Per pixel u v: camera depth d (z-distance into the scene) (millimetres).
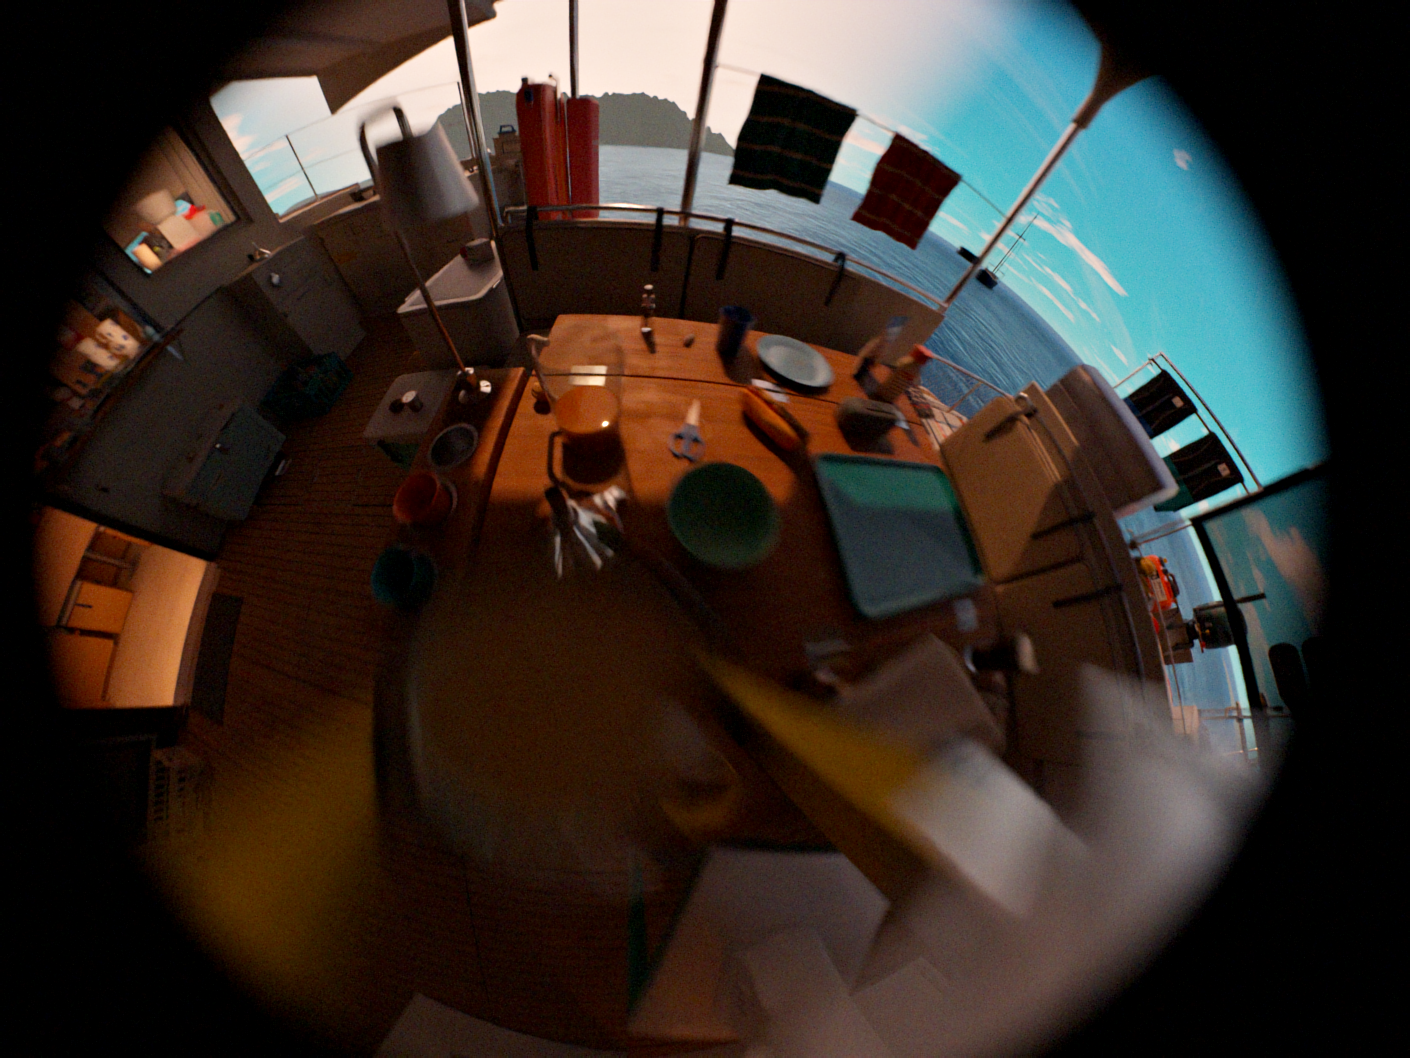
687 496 407
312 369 1075
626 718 58
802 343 644
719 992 142
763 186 610
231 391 665
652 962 182
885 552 438
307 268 805
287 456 1001
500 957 366
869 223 669
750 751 56
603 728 55
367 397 1265
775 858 258
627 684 60
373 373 1348
